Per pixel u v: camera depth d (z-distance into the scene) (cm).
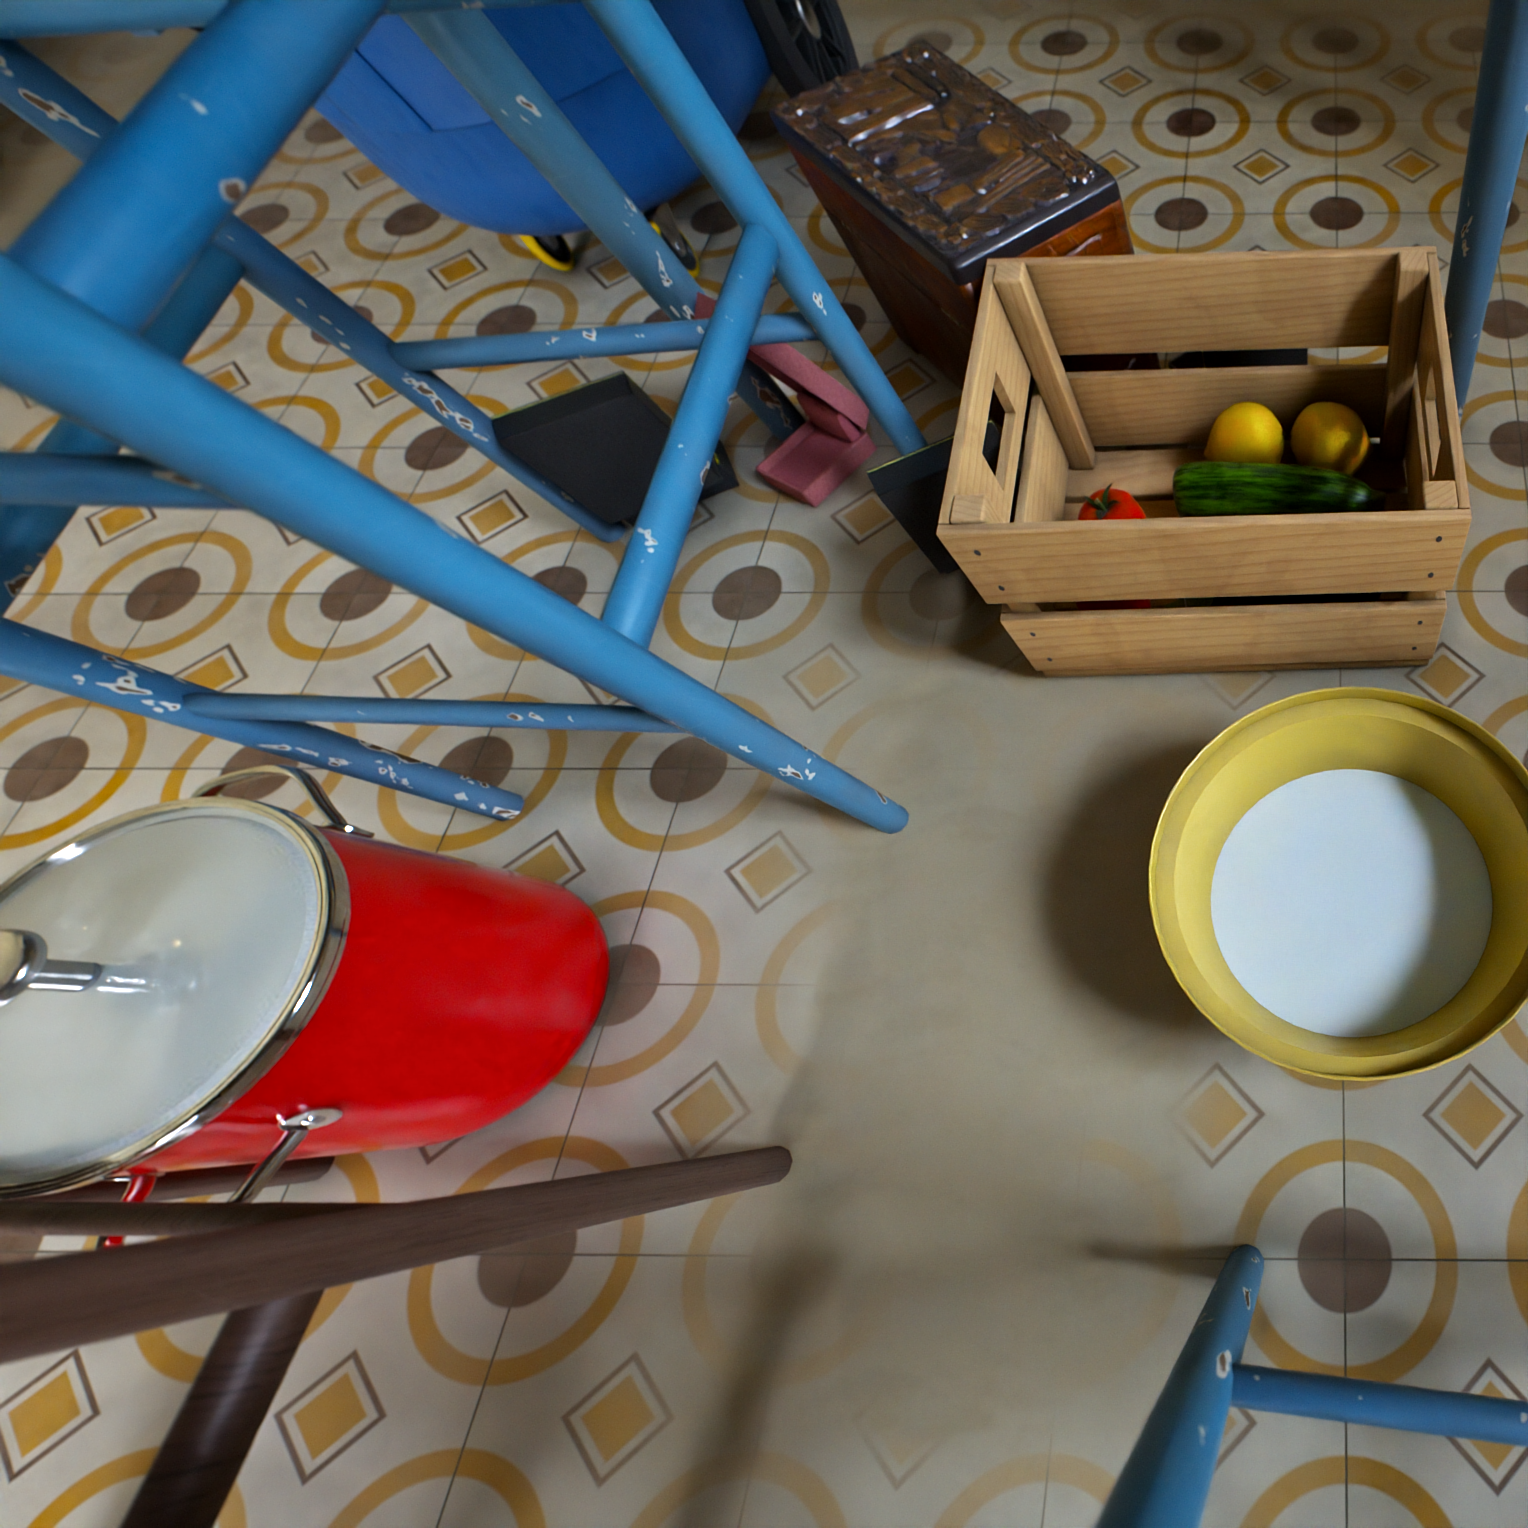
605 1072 41.4
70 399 15.7
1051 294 44.0
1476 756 38.1
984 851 45.8
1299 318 45.9
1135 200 67.8
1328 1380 24.1
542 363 61.0
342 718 33.0
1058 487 51.8
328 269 65.4
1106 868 45.3
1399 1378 36.1
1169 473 54.8
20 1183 27.0
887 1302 37.4
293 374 60.8
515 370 60.8
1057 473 51.7
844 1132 40.2
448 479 56.7
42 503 19.9
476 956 35.8
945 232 42.6
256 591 53.2
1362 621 43.8
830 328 41.2
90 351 15.5
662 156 55.2
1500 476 56.0
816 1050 41.7
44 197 69.2
